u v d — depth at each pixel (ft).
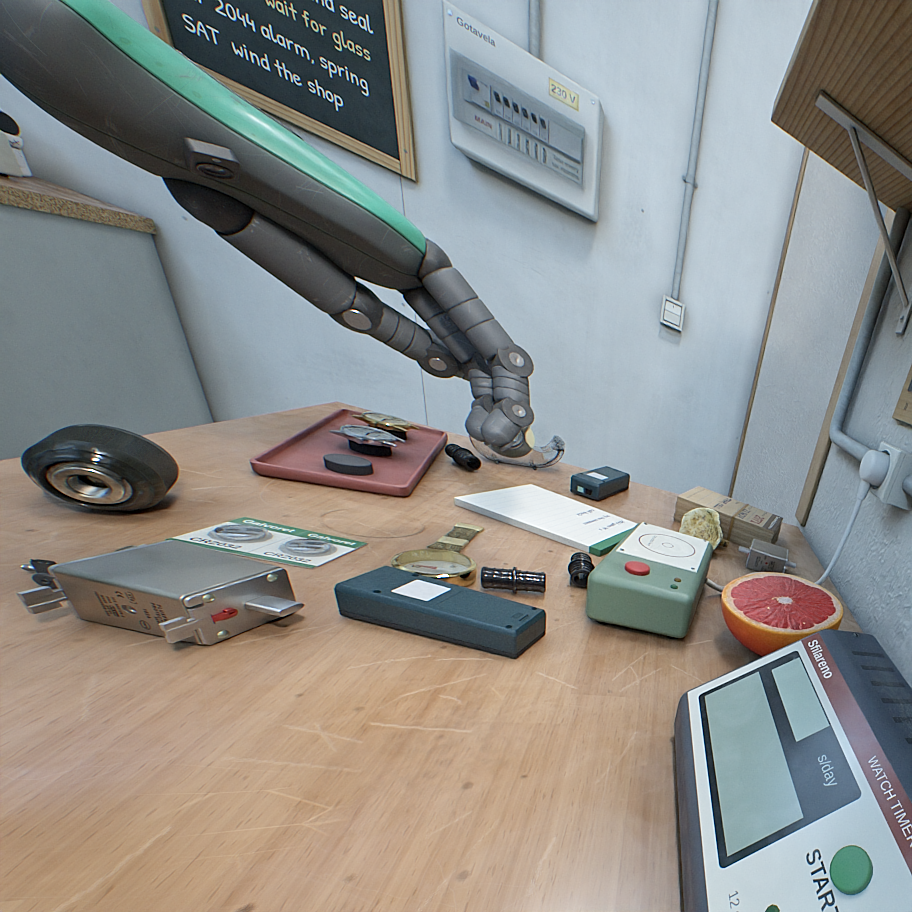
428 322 0.957
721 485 5.579
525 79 3.218
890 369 1.864
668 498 2.209
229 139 0.646
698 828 0.629
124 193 3.102
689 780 0.700
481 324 0.941
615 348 4.466
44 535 0.770
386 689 0.761
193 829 0.519
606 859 0.659
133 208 3.147
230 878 0.495
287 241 0.769
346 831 0.571
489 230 3.747
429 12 3.088
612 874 0.644
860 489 1.534
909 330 1.753
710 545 1.474
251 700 0.664
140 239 3.152
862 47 1.114
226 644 0.724
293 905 0.496
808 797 0.620
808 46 1.186
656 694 0.995
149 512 0.901
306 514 1.077
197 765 0.572
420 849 0.584
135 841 0.492
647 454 5.107
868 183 1.505
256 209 0.724
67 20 0.520
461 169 3.518
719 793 0.661
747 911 0.526
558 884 0.608
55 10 0.513
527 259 3.916
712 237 4.229
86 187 3.043
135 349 3.215
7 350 2.606
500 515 1.388
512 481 1.689
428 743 0.708
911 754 0.649
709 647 1.230
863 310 2.161
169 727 0.596
